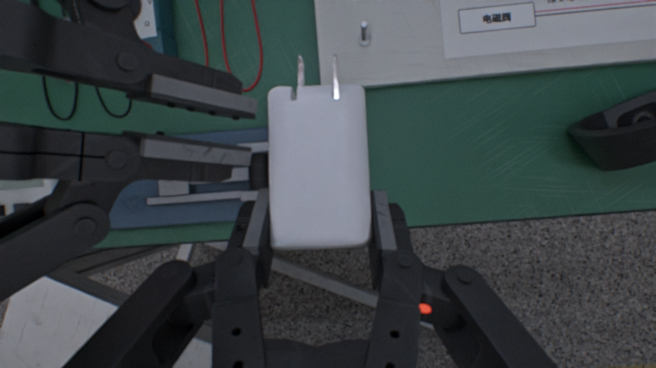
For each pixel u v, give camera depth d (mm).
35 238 87
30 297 601
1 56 76
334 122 138
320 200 134
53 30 84
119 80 95
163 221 492
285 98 140
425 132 482
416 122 483
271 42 498
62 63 86
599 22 449
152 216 493
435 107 481
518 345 97
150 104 512
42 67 84
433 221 481
